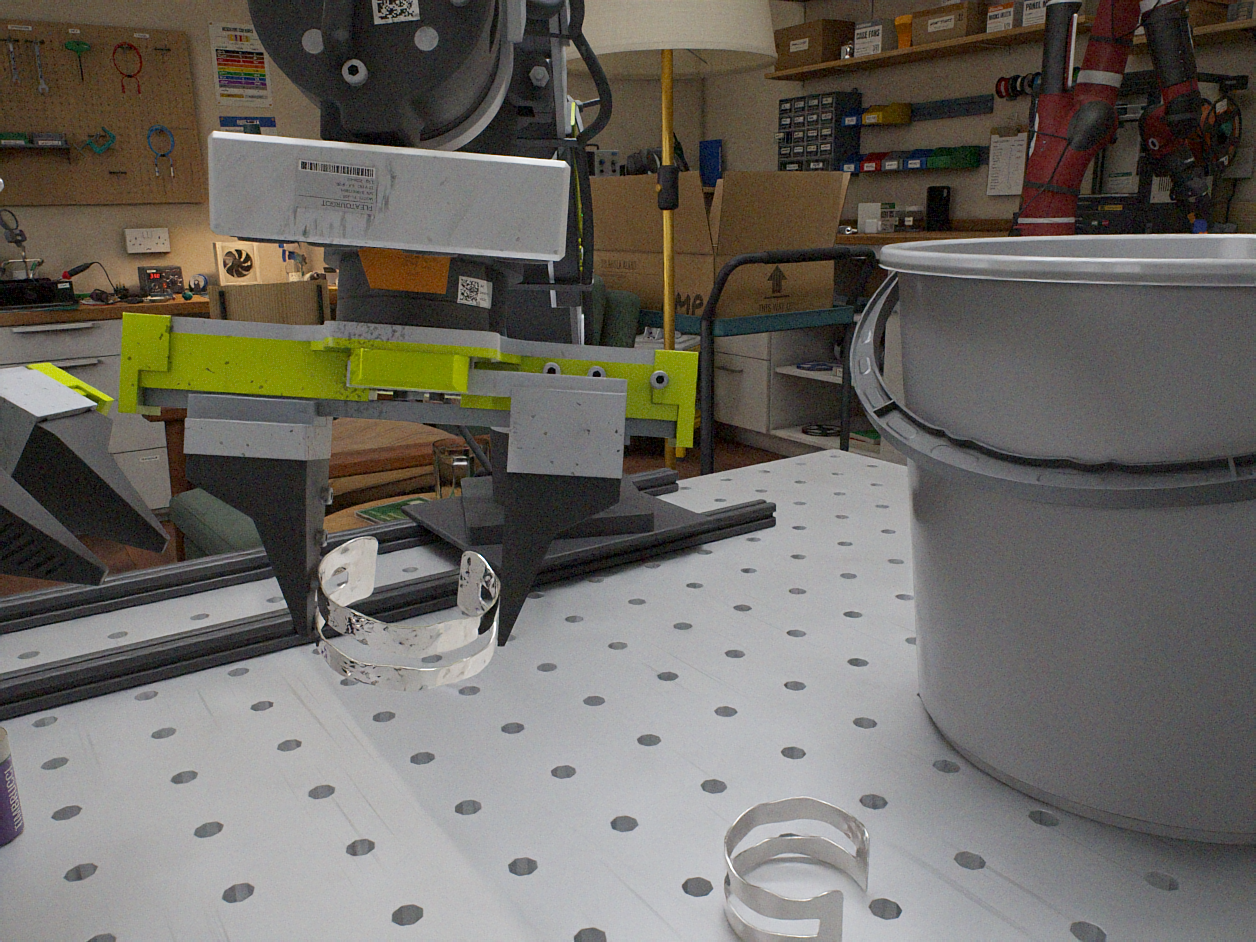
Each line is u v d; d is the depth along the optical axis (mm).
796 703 551
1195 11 2826
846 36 4088
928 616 499
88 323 3152
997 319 407
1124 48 2566
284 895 404
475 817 454
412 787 478
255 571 752
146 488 3360
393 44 251
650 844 432
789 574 744
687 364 336
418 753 509
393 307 311
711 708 548
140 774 495
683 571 755
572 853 427
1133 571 395
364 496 1905
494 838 438
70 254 3650
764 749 505
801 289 2160
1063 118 2483
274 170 250
